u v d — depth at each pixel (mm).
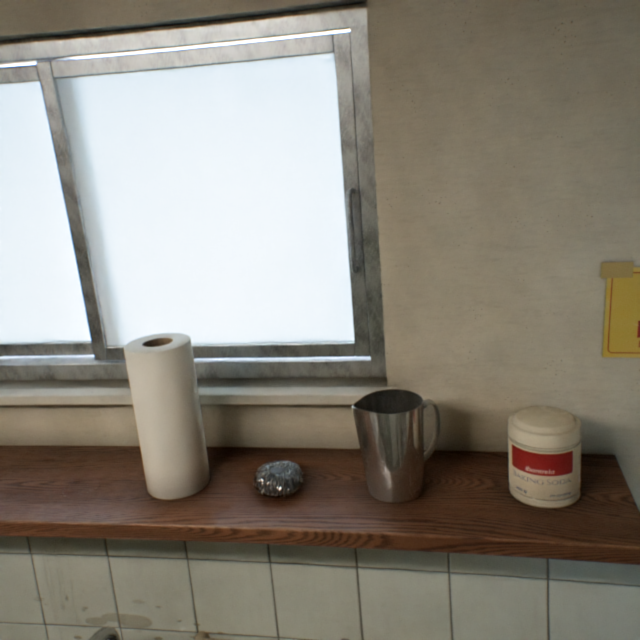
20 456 1223
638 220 961
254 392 1127
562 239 986
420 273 1038
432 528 912
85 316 1264
